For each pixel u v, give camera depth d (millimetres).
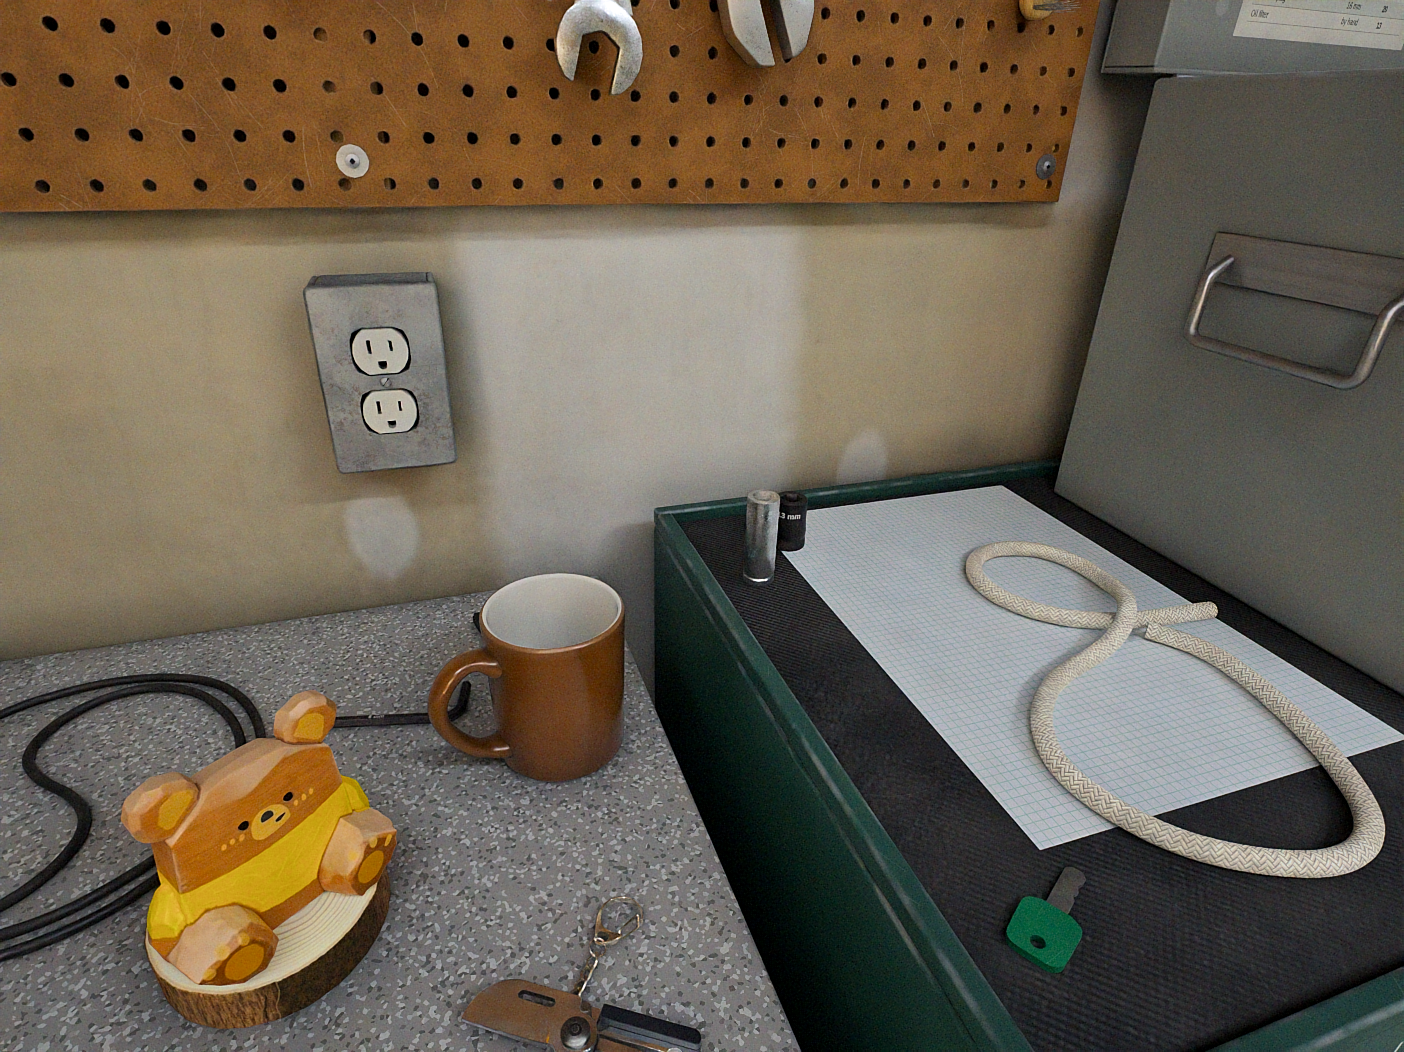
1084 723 416
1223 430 521
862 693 435
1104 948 301
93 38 399
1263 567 506
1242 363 503
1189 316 512
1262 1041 261
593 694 427
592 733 439
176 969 322
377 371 490
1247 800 370
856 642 478
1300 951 301
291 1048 318
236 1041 320
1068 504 661
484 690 521
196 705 502
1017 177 597
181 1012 325
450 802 435
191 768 453
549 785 448
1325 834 352
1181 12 573
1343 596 462
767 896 467
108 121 416
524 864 400
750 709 454
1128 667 460
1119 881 328
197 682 518
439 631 580
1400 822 359
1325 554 469
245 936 304
